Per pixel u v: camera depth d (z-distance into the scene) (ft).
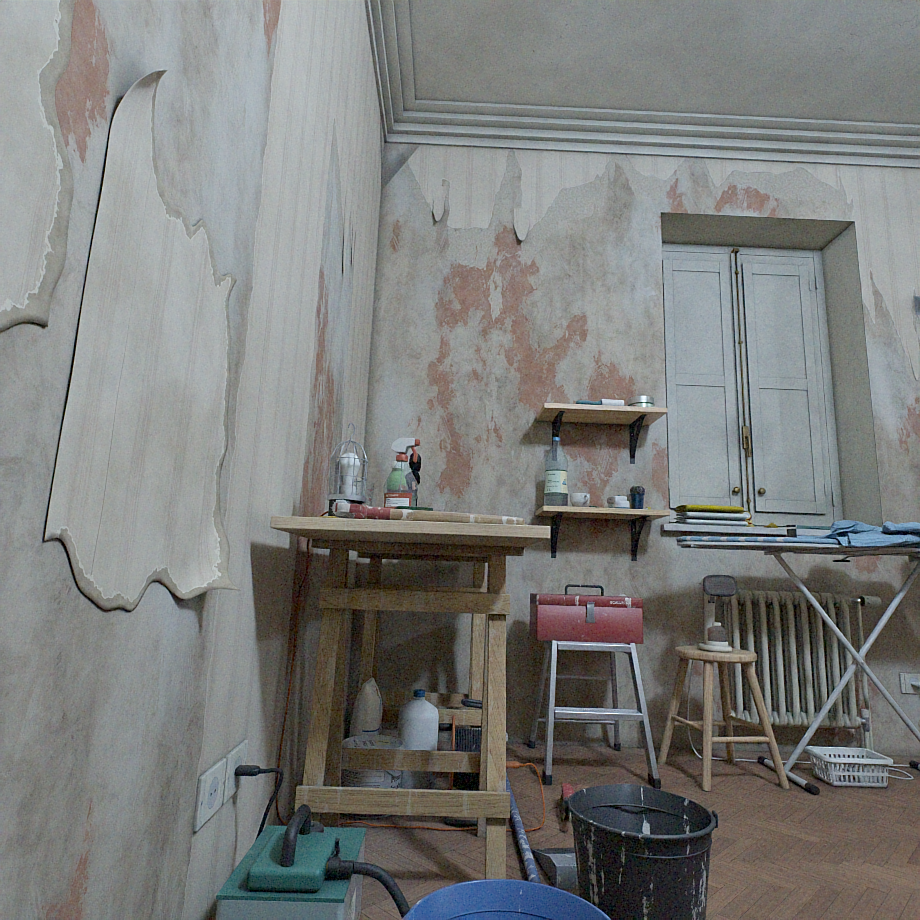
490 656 5.060
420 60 9.339
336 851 3.680
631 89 9.742
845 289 10.638
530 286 10.101
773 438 10.633
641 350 9.939
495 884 2.955
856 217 10.484
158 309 2.757
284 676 5.253
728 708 8.135
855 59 9.044
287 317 4.901
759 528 9.298
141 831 2.808
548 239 10.267
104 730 2.464
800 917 4.385
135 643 2.685
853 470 10.238
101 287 2.309
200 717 3.447
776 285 11.175
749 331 10.973
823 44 8.815
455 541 4.938
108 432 2.394
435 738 6.755
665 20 8.530
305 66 5.145
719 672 8.161
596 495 9.477
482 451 9.563
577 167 10.534
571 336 9.955
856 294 10.340
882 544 7.428
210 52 3.225
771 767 7.911
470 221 10.294
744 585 9.274
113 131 2.347
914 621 9.235
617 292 10.118
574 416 9.329
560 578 9.227
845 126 10.280
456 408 9.682
